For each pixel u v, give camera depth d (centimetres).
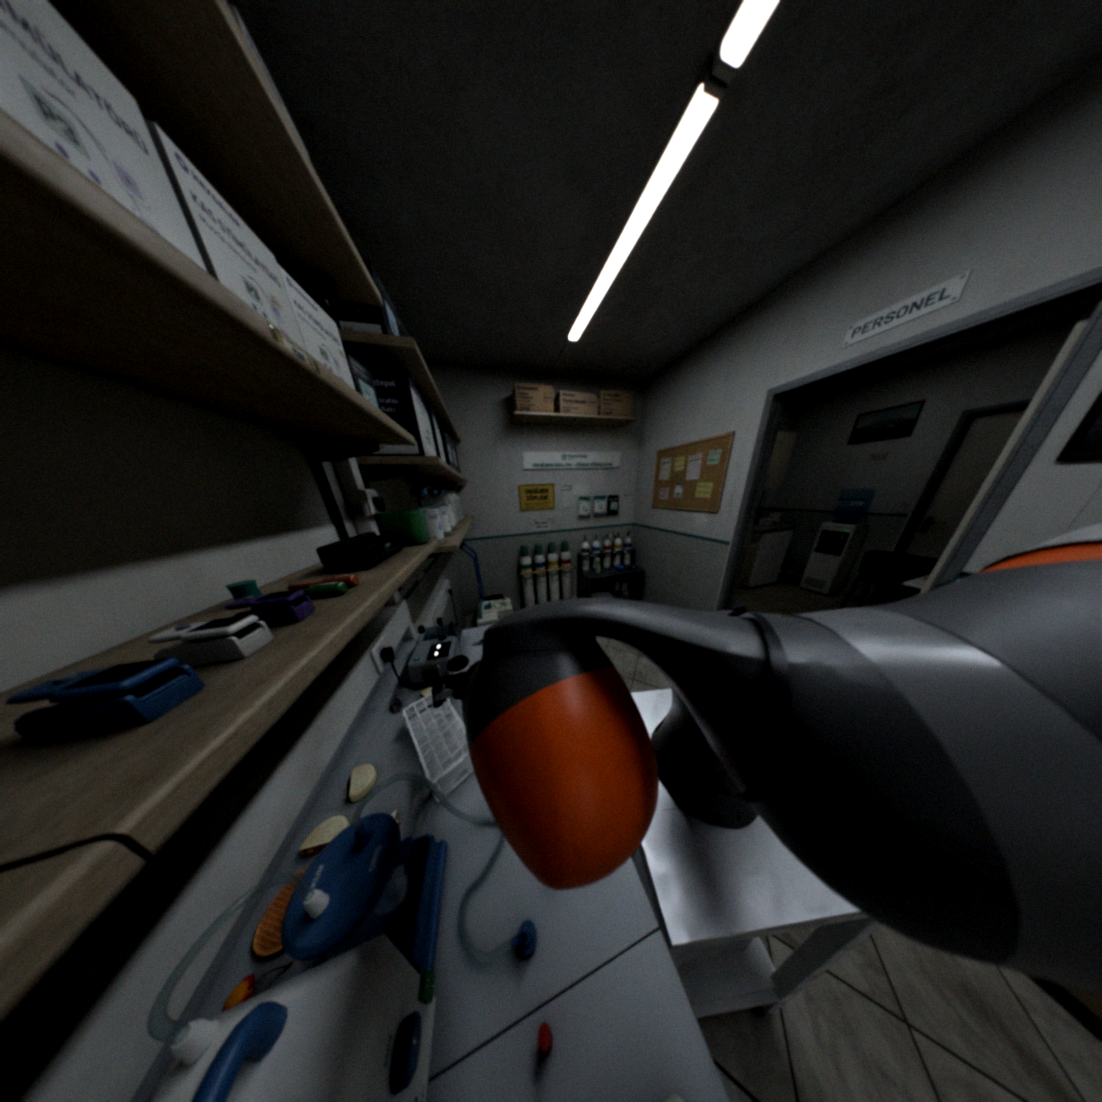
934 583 100.5
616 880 36.8
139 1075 21.3
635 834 11.7
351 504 76.4
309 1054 17.6
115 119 20.9
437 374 198.9
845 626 11.3
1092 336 69.5
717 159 81.2
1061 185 70.8
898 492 258.9
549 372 221.7
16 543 22.5
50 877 9.8
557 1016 27.5
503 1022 27.3
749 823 47.2
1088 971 6.3
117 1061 20.4
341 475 73.2
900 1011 66.7
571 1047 25.9
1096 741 6.7
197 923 26.2
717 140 76.7
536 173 82.6
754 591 326.3
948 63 64.2
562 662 15.4
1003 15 57.8
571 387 232.7
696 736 47.0
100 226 13.5
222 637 23.2
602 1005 28.0
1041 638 8.4
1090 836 6.2
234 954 32.2
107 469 28.6
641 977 29.5
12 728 16.7
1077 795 6.4
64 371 26.6
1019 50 62.7
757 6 53.0
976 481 220.7
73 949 22.4
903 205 95.5
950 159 83.9
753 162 82.3
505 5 53.9
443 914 34.5
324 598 36.6
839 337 116.7
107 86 20.7
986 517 88.1
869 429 271.5
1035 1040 62.6
